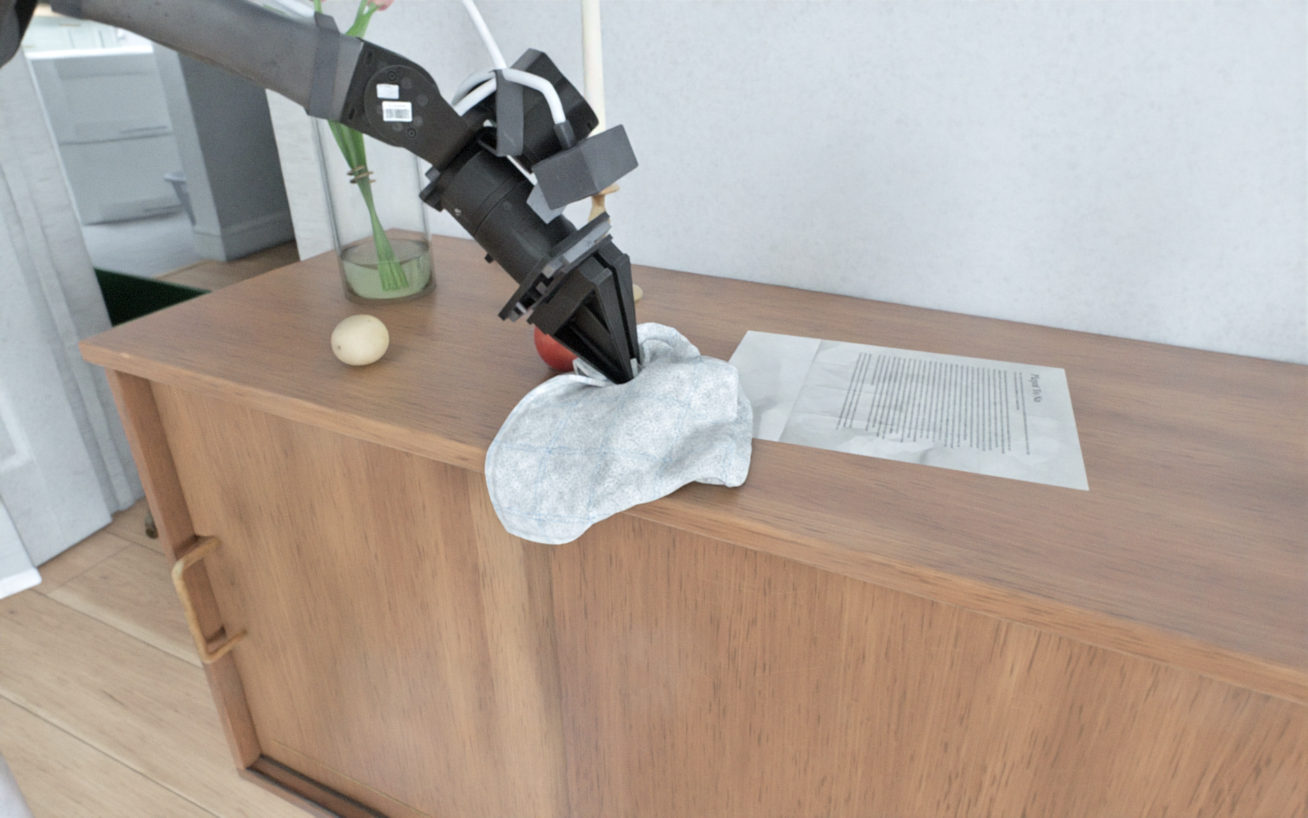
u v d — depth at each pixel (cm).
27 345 171.8
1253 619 47.4
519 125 60.7
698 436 61.3
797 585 58.6
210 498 92.1
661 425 61.1
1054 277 84.9
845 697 60.8
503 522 65.1
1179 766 51.3
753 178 94.5
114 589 175.3
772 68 88.7
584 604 69.0
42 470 178.6
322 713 100.6
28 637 162.8
